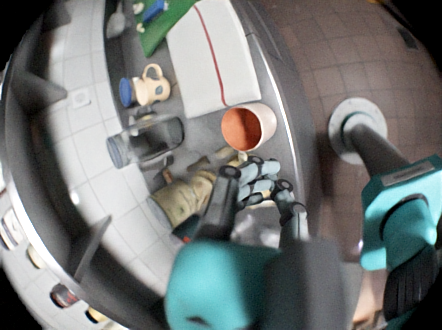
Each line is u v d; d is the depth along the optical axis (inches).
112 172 20.12
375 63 16.13
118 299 12.28
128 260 19.98
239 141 11.14
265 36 13.27
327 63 25.90
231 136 10.93
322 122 35.02
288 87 16.02
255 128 11.92
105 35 14.68
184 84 13.91
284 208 4.11
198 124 15.68
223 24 8.33
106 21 13.28
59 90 10.05
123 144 11.99
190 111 14.75
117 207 20.27
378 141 13.39
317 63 27.68
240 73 10.10
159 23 10.52
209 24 8.91
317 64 27.84
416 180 4.06
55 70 9.30
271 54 13.39
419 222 2.72
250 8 12.15
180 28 10.46
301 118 19.53
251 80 9.86
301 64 30.56
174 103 16.44
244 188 4.36
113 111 19.96
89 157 17.13
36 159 9.42
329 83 28.55
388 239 5.36
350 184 35.94
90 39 12.77
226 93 11.50
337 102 29.63
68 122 13.89
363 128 20.48
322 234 49.48
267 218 15.72
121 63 19.22
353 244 40.69
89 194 16.84
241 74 10.09
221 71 10.95
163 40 12.63
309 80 31.68
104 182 18.97
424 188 3.30
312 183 23.41
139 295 19.45
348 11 11.12
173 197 19.84
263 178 4.95
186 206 20.65
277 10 23.76
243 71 9.85
